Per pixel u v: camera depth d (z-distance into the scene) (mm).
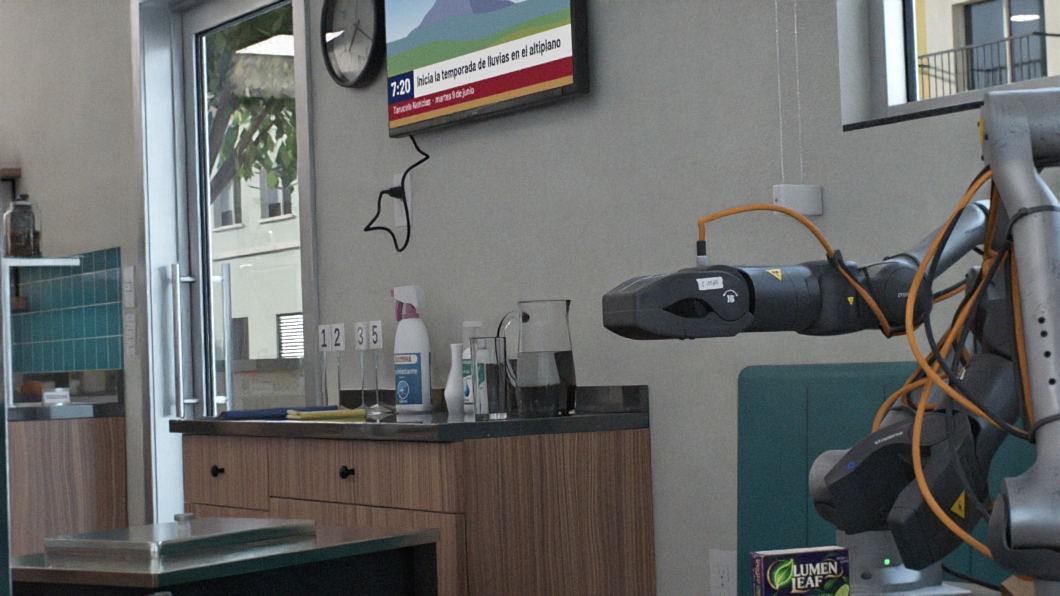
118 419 5776
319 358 4697
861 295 1930
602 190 3696
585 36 3672
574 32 3662
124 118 5768
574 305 3780
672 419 3518
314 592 2928
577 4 3666
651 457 3573
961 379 1723
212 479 4208
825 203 3165
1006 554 1475
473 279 4098
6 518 1029
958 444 1641
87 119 6031
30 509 5618
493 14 3899
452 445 3347
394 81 4247
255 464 4022
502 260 4000
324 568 2950
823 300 1912
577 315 3772
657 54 3545
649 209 3570
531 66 3784
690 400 3473
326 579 2953
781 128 3255
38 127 6418
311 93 4721
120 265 5803
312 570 2927
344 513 3689
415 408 4102
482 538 3367
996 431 1692
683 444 3492
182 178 5651
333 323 4642
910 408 1972
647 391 3573
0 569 1022
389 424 3474
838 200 3139
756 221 3313
